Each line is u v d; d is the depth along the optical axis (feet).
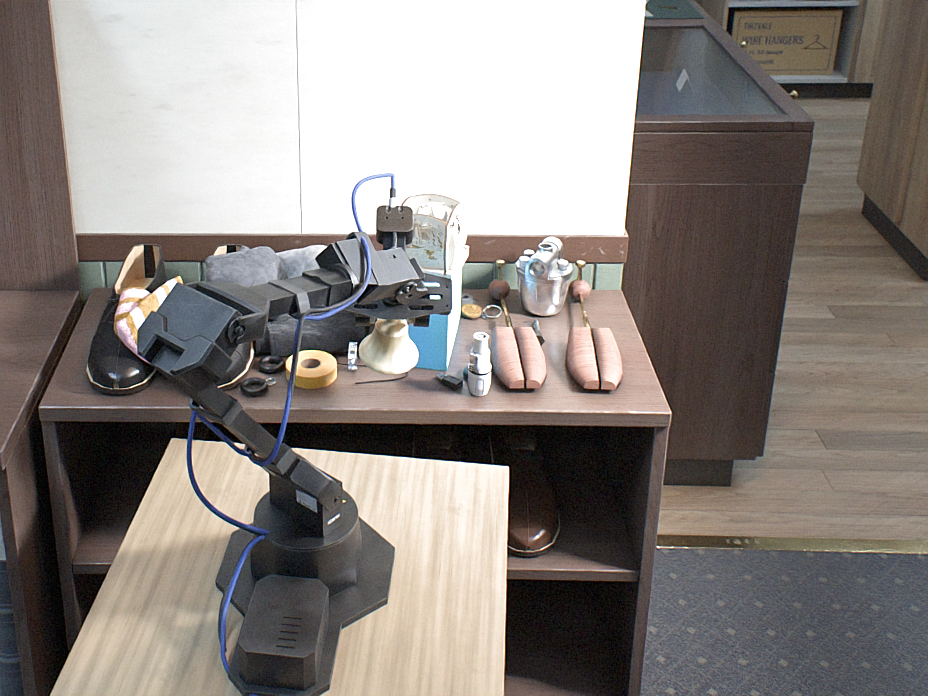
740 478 9.666
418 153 6.256
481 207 6.364
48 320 6.221
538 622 6.628
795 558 8.807
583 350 5.662
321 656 4.245
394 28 5.998
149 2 5.993
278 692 4.107
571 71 6.052
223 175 6.347
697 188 8.572
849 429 10.270
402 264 4.564
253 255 5.958
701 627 8.189
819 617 8.270
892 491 9.506
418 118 6.180
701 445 9.416
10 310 6.326
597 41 5.986
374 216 6.408
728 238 8.716
